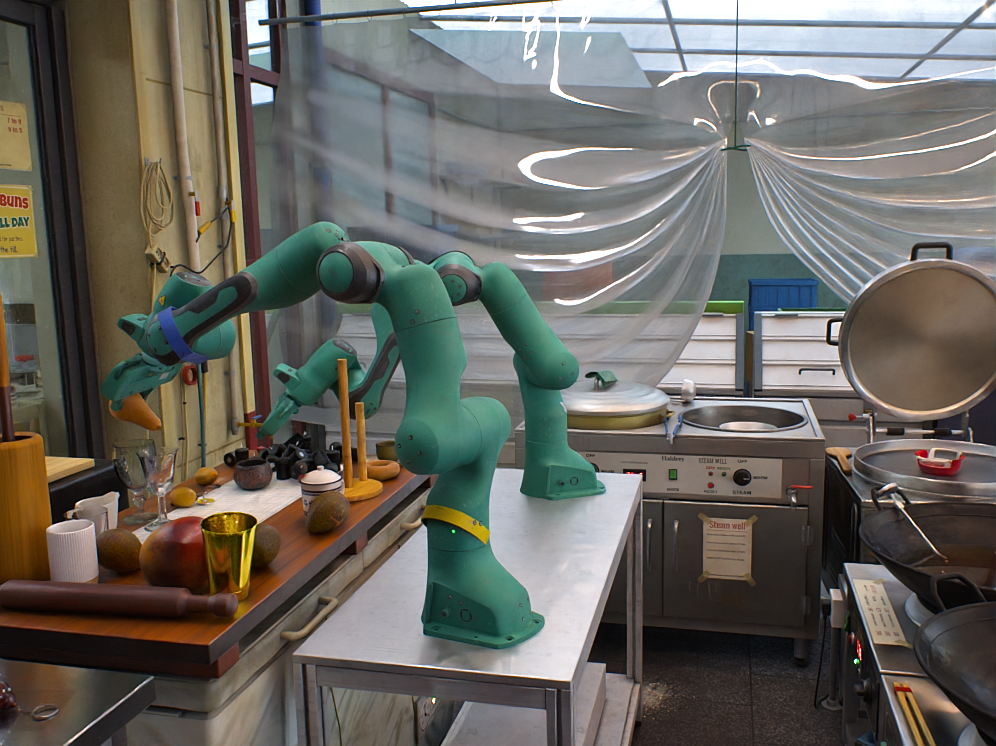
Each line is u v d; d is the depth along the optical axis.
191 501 1.987
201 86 3.290
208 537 1.439
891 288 3.105
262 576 1.592
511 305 2.228
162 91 3.065
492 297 2.225
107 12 2.895
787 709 2.685
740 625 2.938
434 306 1.532
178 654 1.347
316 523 1.791
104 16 2.900
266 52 4.420
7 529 1.543
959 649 1.620
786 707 2.696
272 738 1.547
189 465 3.252
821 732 2.560
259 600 1.488
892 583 2.245
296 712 1.511
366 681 1.473
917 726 1.609
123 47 2.901
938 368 3.156
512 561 1.887
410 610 1.655
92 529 1.552
